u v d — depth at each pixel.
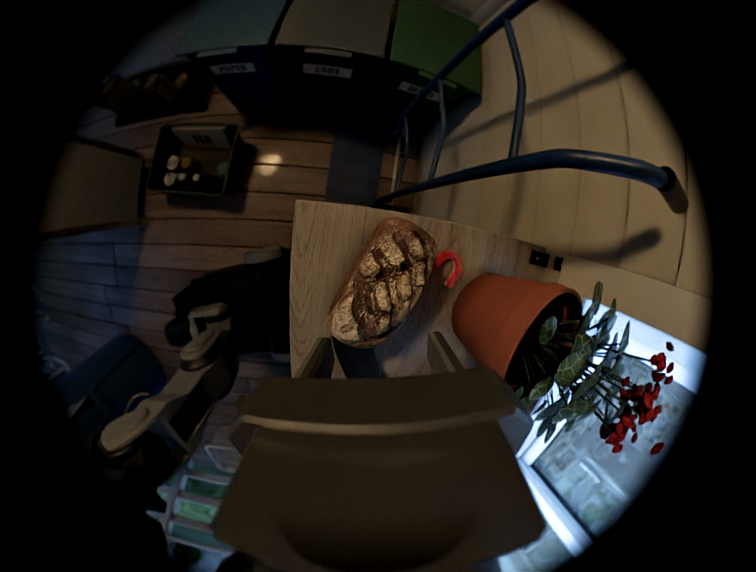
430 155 0.986
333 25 0.372
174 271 0.968
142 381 0.836
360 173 1.061
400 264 0.221
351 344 0.260
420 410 0.060
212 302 0.918
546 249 0.415
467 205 0.719
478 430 0.052
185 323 0.762
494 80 0.493
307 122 0.926
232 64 0.426
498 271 0.384
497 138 0.542
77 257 0.694
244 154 0.902
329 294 0.324
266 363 1.256
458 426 0.055
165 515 0.684
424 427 0.055
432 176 0.521
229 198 0.950
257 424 0.057
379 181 1.093
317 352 0.121
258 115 0.852
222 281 0.905
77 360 0.822
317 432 0.056
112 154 0.454
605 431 0.125
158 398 0.330
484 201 0.629
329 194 1.061
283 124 0.901
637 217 0.198
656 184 0.097
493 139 0.559
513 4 0.135
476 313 0.308
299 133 0.936
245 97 0.681
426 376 0.076
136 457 0.192
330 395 0.070
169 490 0.926
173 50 0.469
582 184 0.304
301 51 0.422
